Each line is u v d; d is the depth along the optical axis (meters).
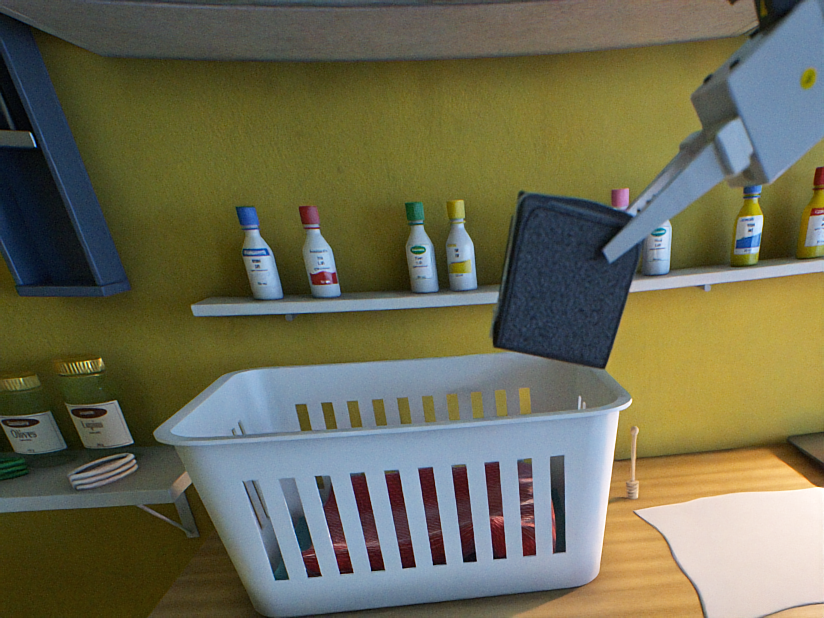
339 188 1.025
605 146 1.033
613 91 1.005
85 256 0.967
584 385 0.924
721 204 1.084
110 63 0.948
